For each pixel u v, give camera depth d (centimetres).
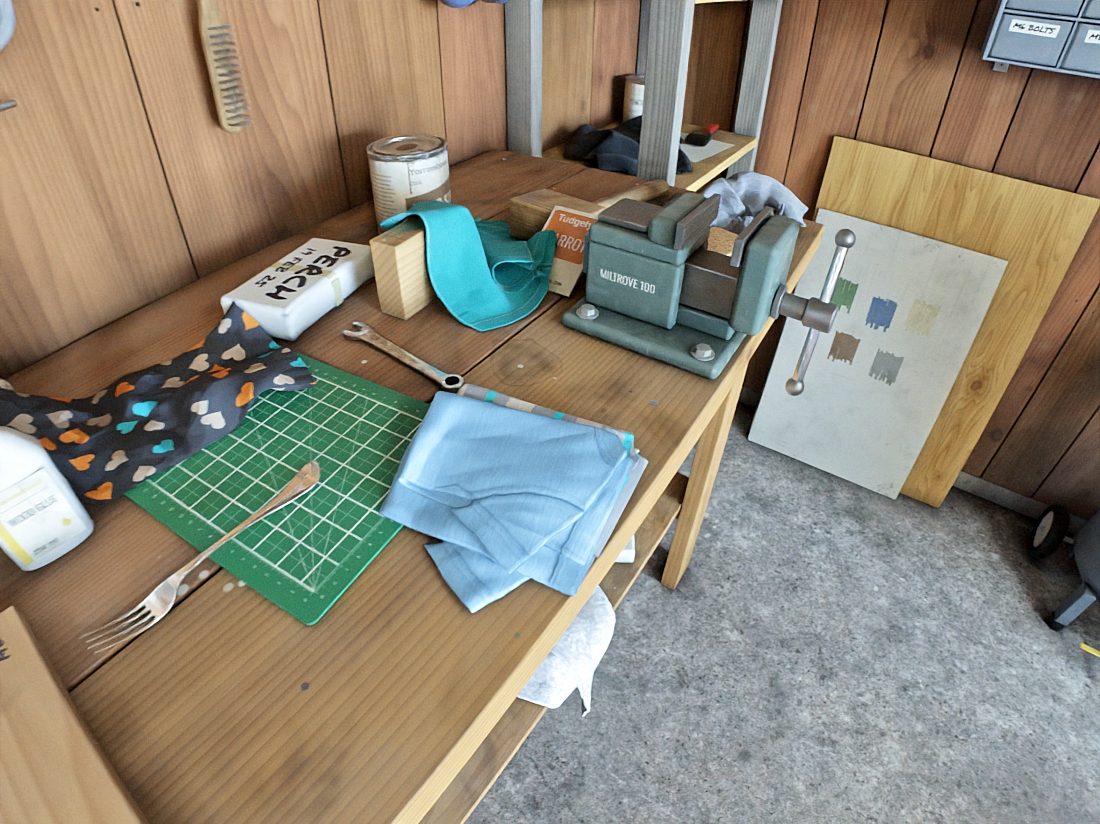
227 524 42.8
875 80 125.4
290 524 42.9
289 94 76.5
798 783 104.6
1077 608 118.9
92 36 54.2
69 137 56.2
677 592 141.6
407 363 58.3
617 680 124.4
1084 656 119.2
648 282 58.2
